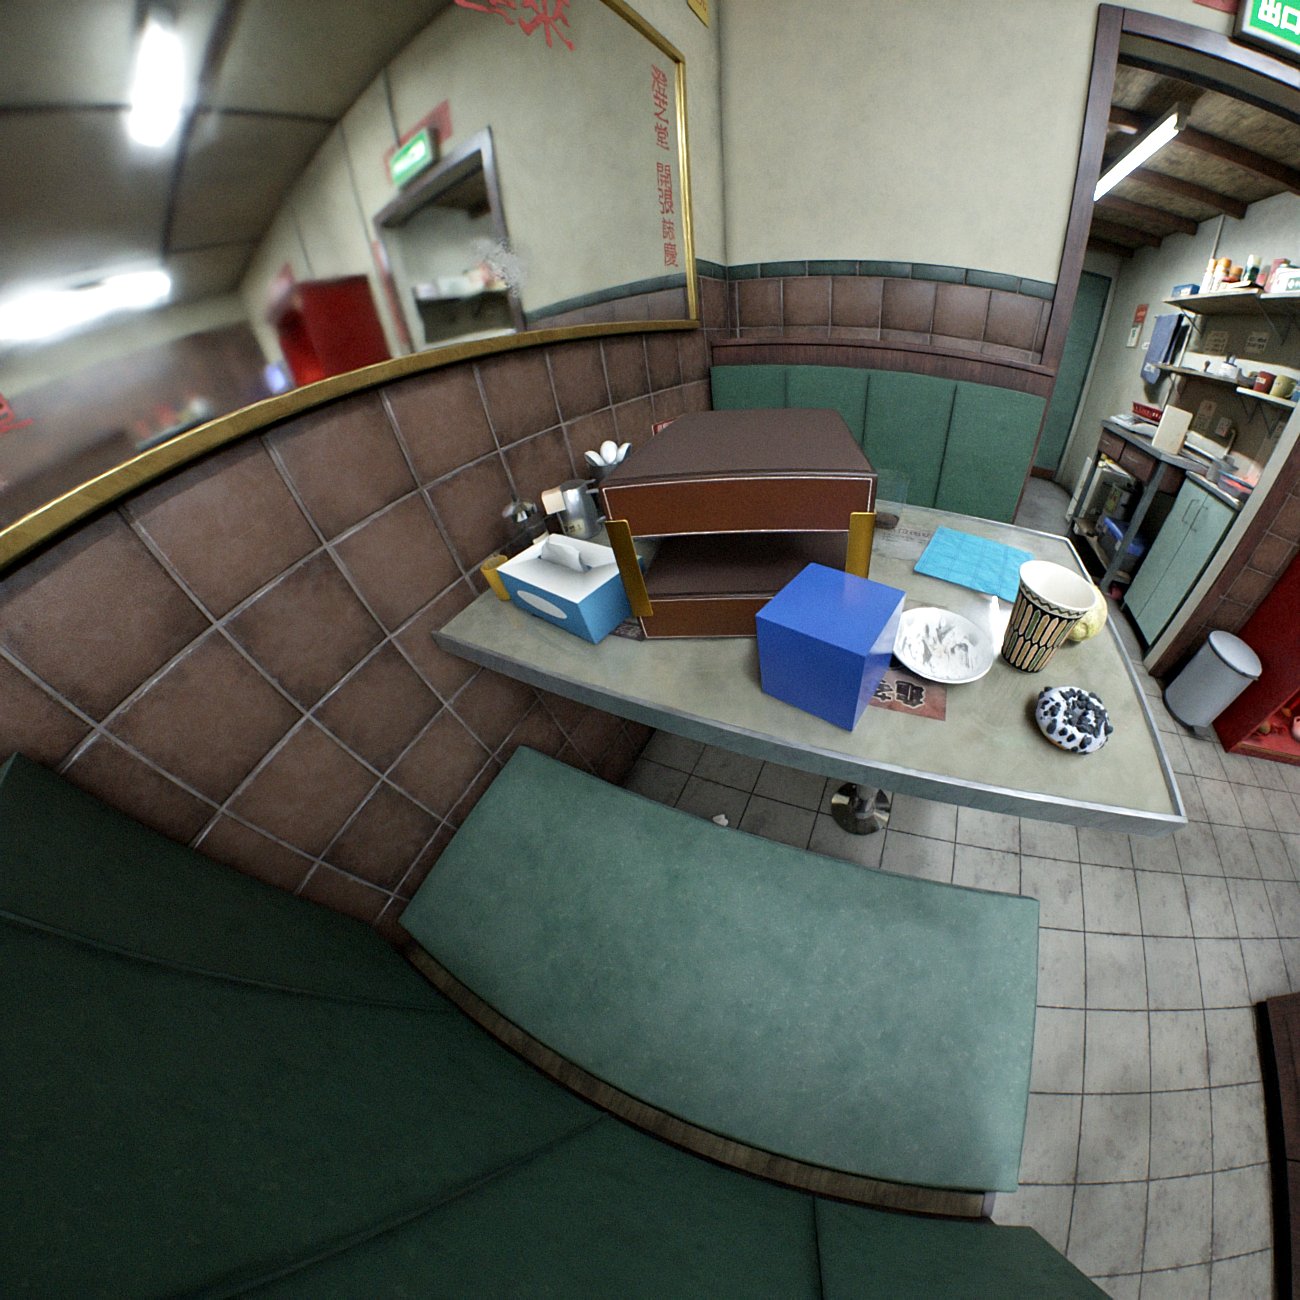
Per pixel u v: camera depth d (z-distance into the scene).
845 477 0.322
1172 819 0.274
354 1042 0.142
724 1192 0.190
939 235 0.717
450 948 0.391
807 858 0.548
